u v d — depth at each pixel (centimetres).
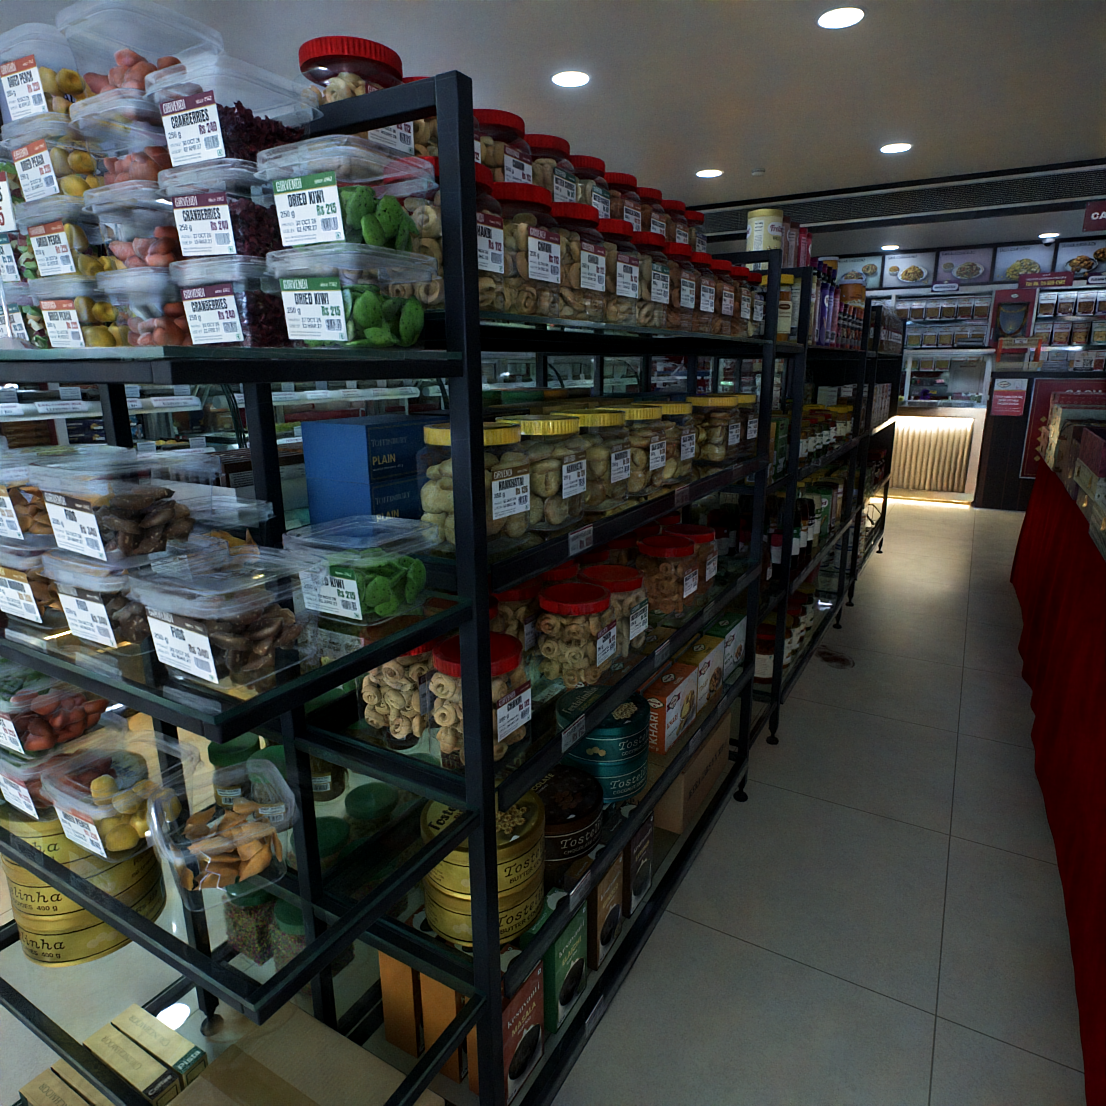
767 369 168.6
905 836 181.9
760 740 228.6
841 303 241.7
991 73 370.1
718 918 155.3
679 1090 118.5
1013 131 463.1
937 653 296.5
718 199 650.0
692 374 213.5
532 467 92.7
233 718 51.5
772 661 228.8
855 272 763.2
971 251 708.3
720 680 168.4
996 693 260.3
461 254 66.7
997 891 162.8
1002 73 370.2
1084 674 168.3
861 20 311.1
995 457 574.7
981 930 151.6
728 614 183.2
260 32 320.7
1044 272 683.3
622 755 124.3
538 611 114.3
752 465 162.6
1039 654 245.1
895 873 168.7
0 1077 121.2
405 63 354.4
